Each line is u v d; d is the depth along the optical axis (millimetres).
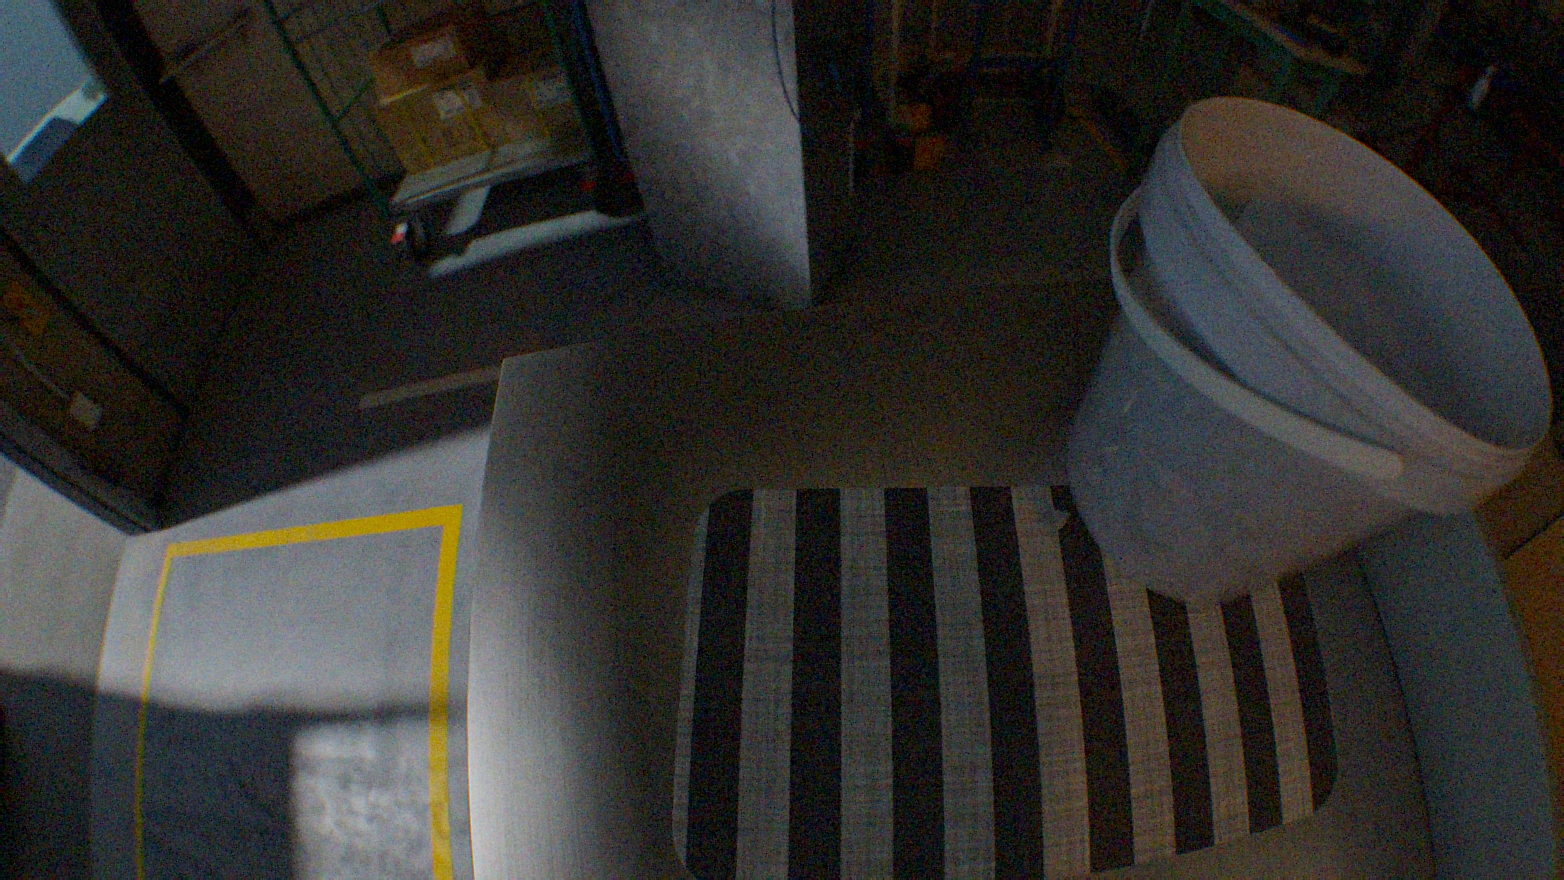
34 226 694
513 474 340
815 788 248
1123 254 1610
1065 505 314
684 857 233
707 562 307
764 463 337
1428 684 213
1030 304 391
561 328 1537
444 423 1399
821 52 938
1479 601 182
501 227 1803
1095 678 265
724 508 322
